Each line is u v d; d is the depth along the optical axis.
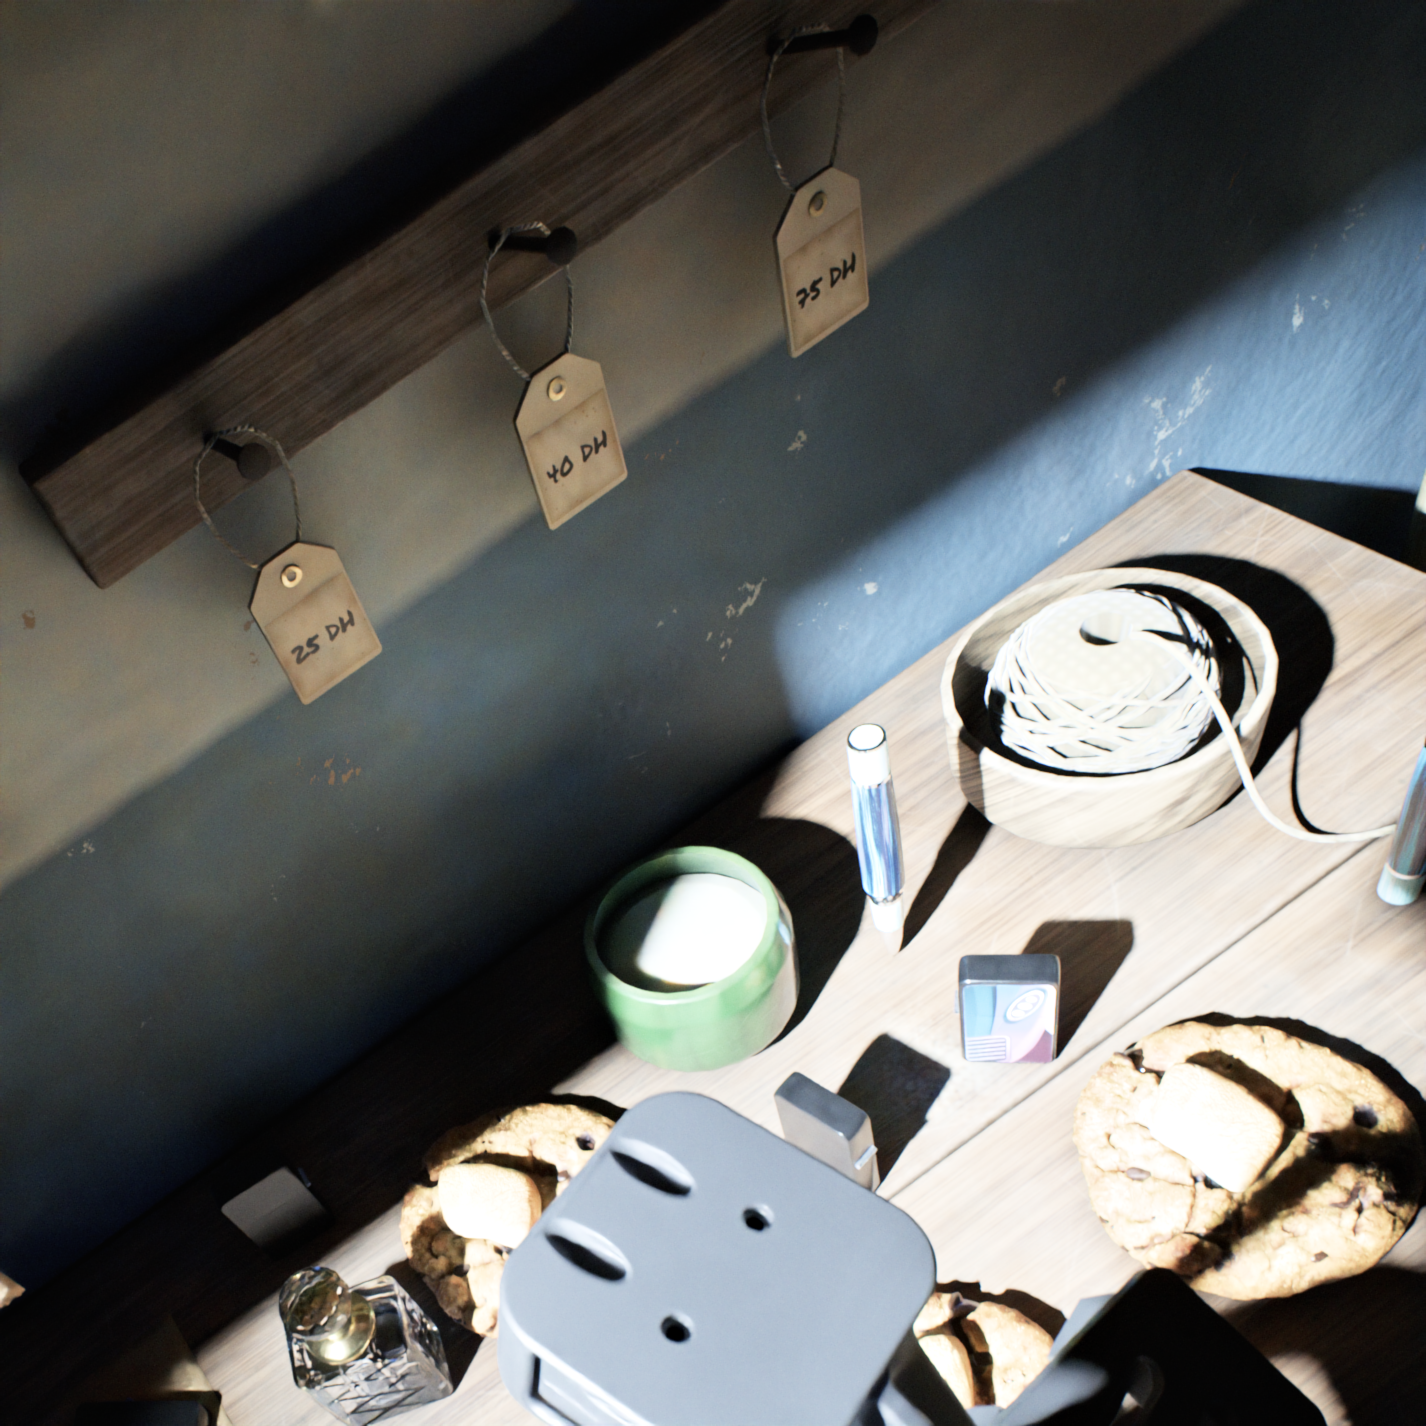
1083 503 0.635
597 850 0.623
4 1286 0.311
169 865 0.510
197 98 0.357
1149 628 0.514
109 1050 0.555
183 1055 0.577
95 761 0.467
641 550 0.525
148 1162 0.609
